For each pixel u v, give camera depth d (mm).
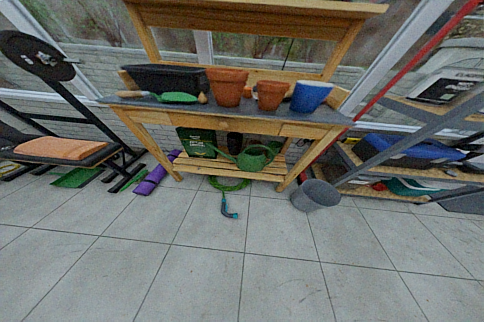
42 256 670
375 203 1061
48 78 611
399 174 728
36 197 916
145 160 1287
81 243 724
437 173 748
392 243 829
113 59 1862
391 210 1019
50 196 928
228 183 1126
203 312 560
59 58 575
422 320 582
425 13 488
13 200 889
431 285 679
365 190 1065
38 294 570
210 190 1057
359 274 696
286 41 1987
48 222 796
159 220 847
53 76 628
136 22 532
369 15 425
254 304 587
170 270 659
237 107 494
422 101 569
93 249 706
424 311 604
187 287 616
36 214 828
